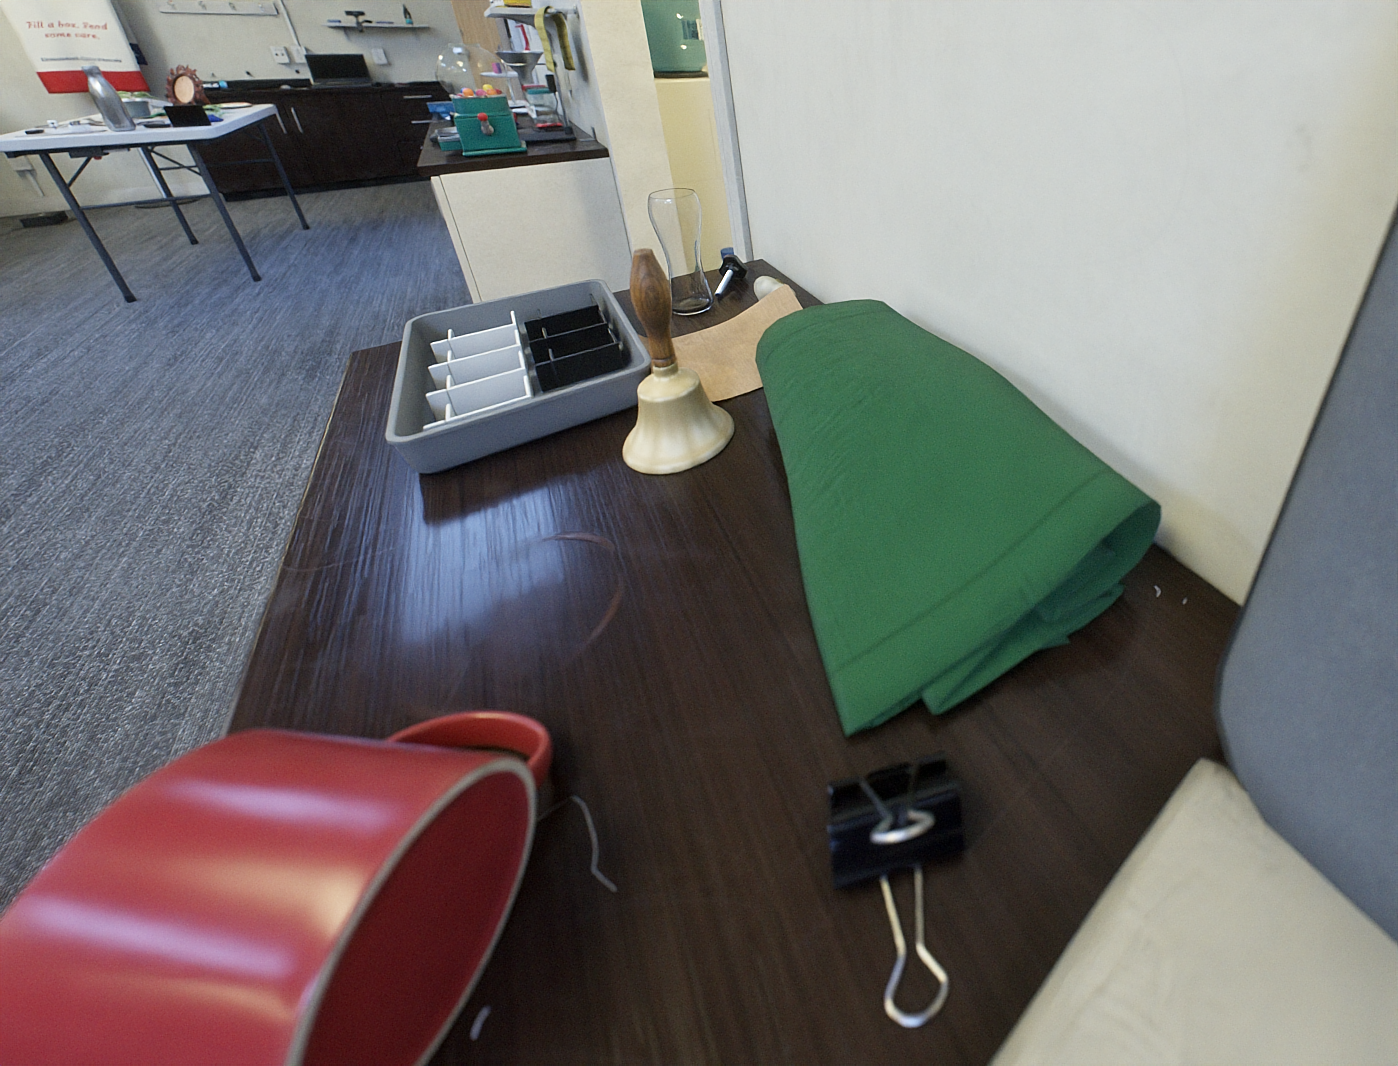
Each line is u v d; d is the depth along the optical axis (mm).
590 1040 181
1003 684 281
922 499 338
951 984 192
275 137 4107
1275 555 212
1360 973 176
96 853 161
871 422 376
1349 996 170
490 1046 180
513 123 1587
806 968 195
